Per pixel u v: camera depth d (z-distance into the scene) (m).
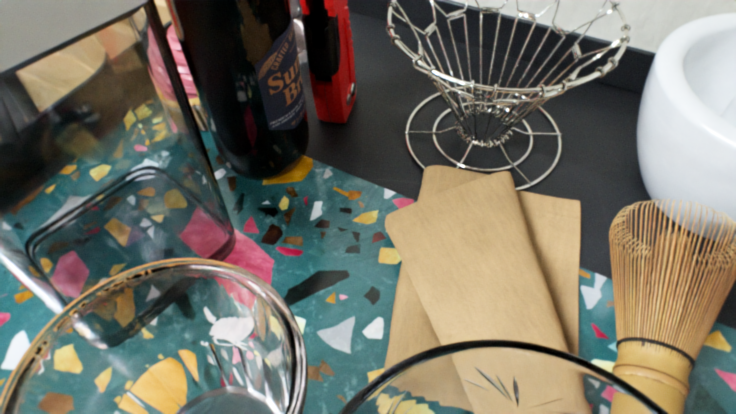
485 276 0.254
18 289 0.279
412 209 0.291
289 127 0.297
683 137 0.242
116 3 0.165
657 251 0.244
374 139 0.346
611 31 0.423
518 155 0.333
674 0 0.384
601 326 0.257
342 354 0.251
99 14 0.163
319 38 0.310
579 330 0.256
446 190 0.300
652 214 0.300
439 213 0.284
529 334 0.235
